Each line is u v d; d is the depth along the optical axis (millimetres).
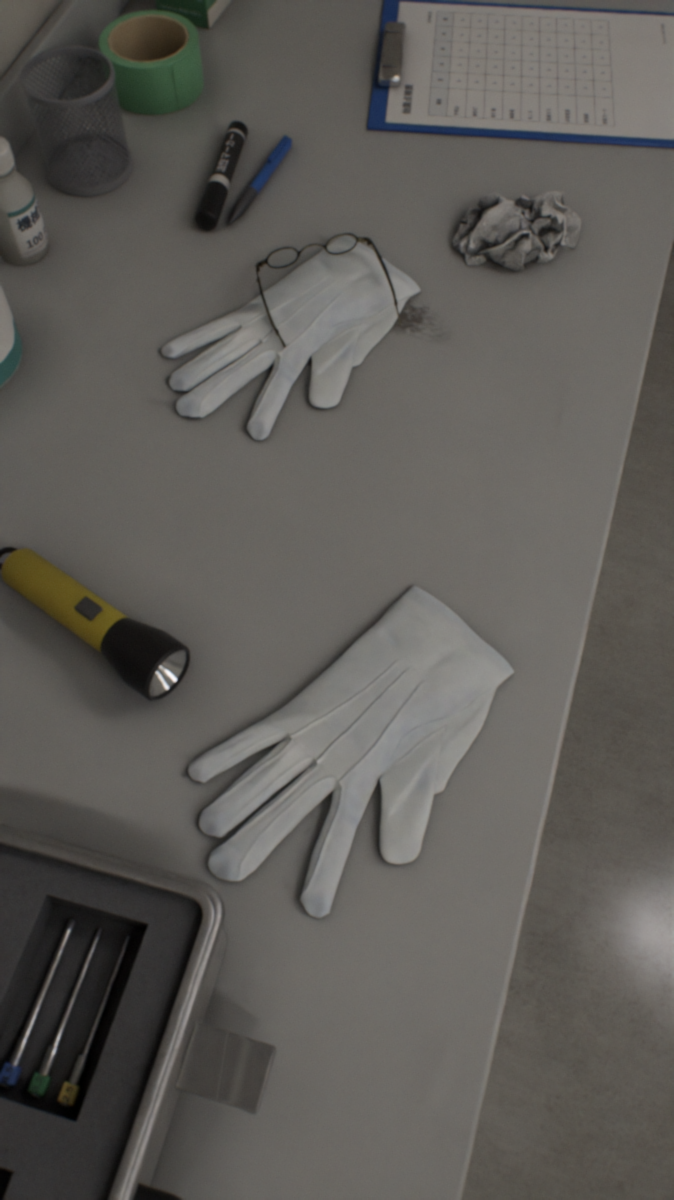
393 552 770
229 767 680
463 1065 592
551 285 911
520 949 1444
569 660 724
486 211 919
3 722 700
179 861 652
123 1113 515
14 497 795
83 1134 510
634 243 938
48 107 895
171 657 704
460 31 1099
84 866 573
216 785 678
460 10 1118
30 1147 507
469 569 762
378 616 742
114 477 805
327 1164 567
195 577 759
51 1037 553
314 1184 562
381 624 727
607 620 1711
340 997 611
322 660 724
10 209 873
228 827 655
